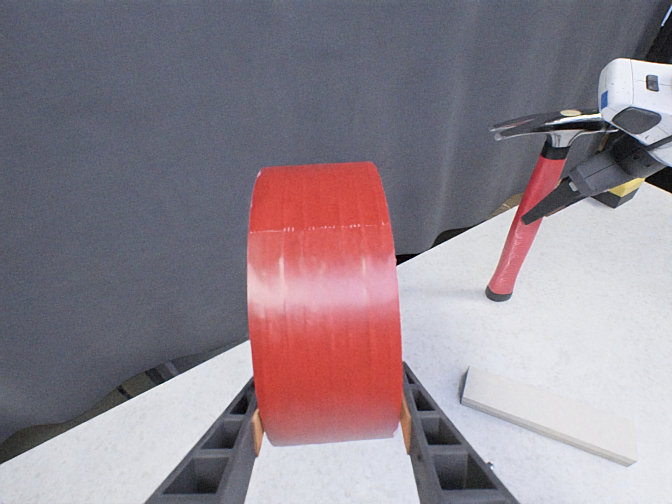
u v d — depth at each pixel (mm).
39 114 305
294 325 115
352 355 117
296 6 361
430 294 644
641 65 326
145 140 356
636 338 560
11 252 368
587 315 595
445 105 520
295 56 392
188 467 102
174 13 310
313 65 403
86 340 477
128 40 304
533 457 453
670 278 639
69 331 455
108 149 342
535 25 523
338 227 123
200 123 371
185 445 486
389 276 117
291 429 129
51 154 328
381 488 438
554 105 693
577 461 447
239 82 375
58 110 308
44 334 435
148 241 419
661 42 693
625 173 370
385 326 116
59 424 758
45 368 453
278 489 444
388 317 116
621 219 756
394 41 443
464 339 576
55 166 335
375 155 529
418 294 646
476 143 627
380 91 472
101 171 352
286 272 117
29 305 408
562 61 629
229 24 340
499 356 552
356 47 414
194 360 849
